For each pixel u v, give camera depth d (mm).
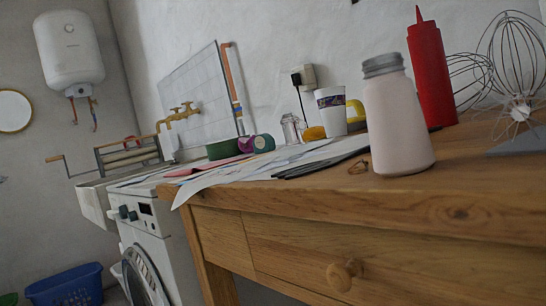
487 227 236
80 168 2797
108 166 2151
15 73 2598
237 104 1591
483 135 439
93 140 2861
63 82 2462
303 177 456
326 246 439
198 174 831
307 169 484
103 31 2951
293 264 508
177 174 1035
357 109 964
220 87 1740
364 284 400
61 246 2688
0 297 2375
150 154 2292
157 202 888
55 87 2513
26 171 2601
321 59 1181
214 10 1641
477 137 435
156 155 2309
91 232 2808
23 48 2635
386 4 944
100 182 2120
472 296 296
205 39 1770
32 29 2675
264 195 456
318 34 1165
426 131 332
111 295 2668
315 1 1140
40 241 2616
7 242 2504
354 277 401
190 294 915
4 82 2557
